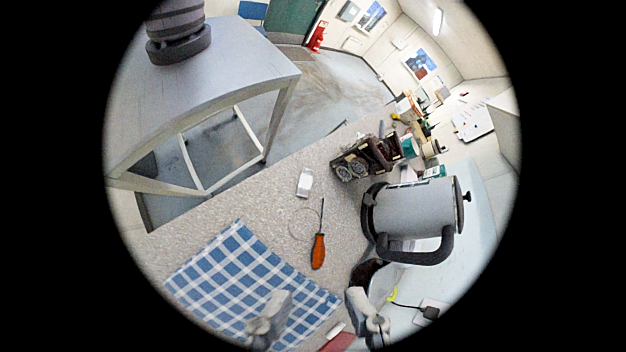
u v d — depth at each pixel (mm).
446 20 696
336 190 270
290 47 2052
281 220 199
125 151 69
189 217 127
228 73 219
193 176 617
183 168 728
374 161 193
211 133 951
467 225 196
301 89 1665
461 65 1295
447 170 527
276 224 192
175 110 142
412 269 240
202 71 190
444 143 785
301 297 136
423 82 2656
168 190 251
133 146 82
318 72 2041
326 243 213
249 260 140
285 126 1334
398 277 239
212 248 122
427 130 856
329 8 1502
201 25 156
